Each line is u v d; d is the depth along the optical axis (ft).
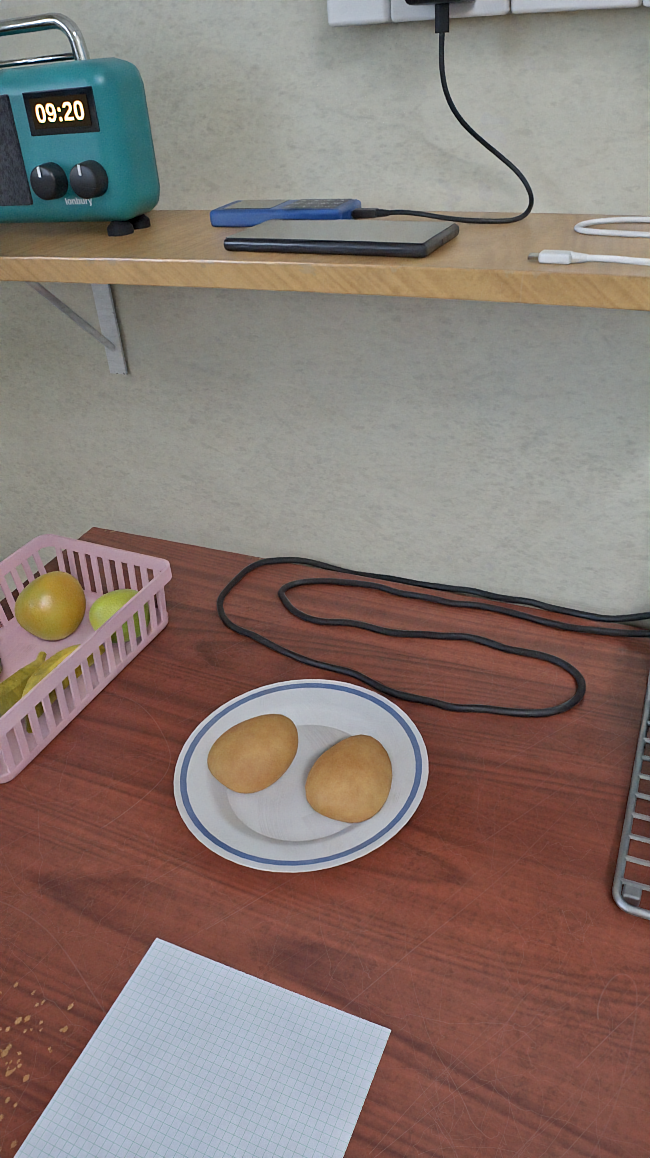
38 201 2.171
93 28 2.276
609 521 2.478
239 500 3.033
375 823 1.923
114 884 1.887
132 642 2.543
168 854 1.950
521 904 1.775
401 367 2.479
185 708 2.380
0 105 2.047
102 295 2.753
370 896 1.819
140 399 2.961
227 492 3.035
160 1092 1.488
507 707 2.267
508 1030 1.547
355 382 2.571
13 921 1.817
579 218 1.985
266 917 1.791
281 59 2.125
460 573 2.809
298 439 2.777
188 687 2.457
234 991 1.649
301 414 2.717
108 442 3.141
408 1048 1.532
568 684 2.357
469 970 1.656
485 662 2.463
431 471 2.636
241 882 1.872
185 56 2.220
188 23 2.166
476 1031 1.550
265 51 2.130
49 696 2.352
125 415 3.031
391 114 2.094
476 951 1.690
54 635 2.614
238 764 2.024
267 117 2.225
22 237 2.286
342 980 1.657
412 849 1.918
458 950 1.695
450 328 2.350
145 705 2.402
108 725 2.340
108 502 3.324
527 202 2.081
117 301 2.766
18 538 3.694
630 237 1.781
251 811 2.033
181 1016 1.610
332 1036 1.559
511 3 1.762
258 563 2.971
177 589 2.903
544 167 2.019
